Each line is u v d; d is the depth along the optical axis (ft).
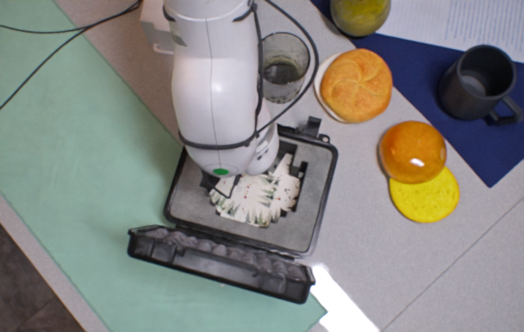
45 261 2.886
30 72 3.110
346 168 3.000
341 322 2.826
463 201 2.964
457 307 2.844
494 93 3.009
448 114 3.065
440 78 3.111
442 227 2.933
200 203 2.738
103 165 2.996
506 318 2.833
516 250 2.908
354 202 2.960
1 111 3.059
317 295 2.854
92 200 2.954
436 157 2.840
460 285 2.868
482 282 2.872
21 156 3.005
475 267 2.888
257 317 2.827
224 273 2.133
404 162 2.836
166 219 2.717
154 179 2.980
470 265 2.891
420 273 2.881
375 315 2.834
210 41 1.767
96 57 3.131
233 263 2.121
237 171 2.197
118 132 3.036
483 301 2.851
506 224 2.938
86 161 3.000
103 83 3.097
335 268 2.884
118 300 2.842
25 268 6.124
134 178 2.981
